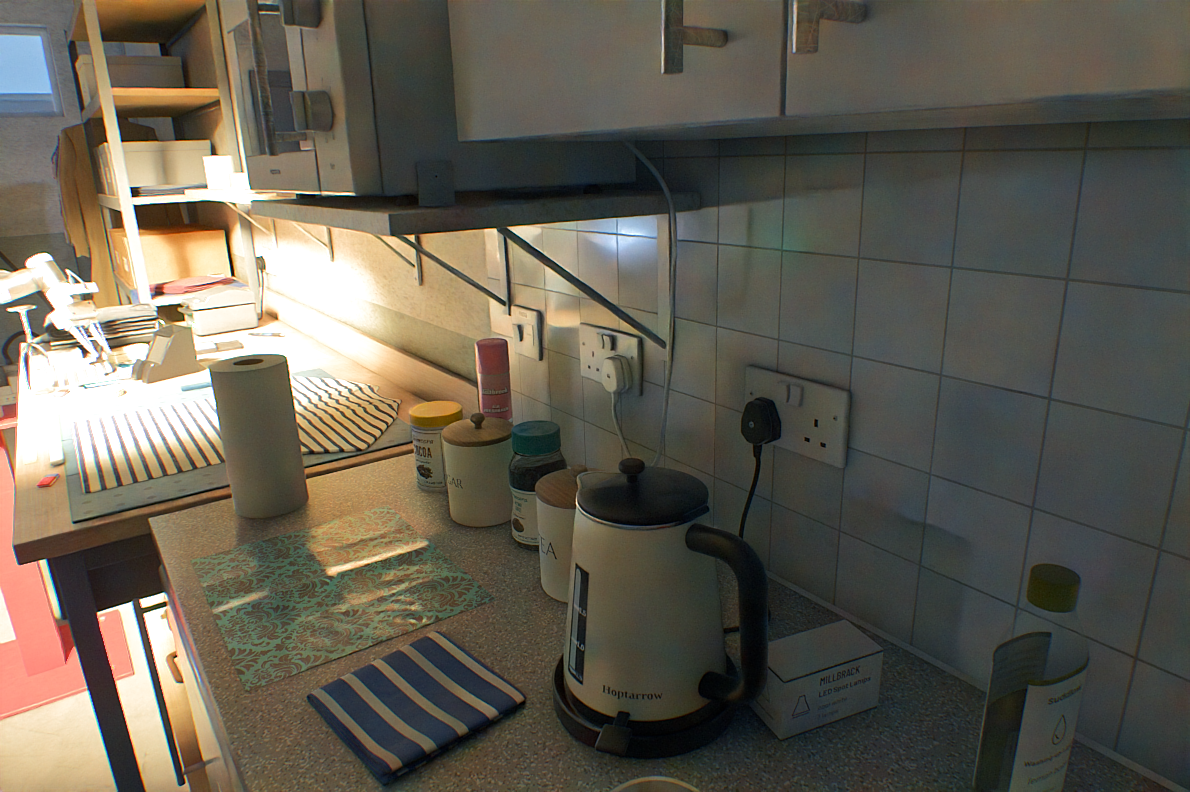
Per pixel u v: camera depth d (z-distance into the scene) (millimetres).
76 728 2064
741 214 888
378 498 1233
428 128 795
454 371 1654
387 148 775
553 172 891
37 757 1960
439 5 772
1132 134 558
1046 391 647
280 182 980
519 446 1013
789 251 842
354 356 2131
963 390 709
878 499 811
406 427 1577
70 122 4940
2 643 2430
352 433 1537
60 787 1861
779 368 888
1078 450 635
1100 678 656
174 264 3176
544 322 1293
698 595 673
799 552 920
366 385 1879
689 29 423
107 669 1274
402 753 673
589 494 686
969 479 721
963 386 708
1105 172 578
